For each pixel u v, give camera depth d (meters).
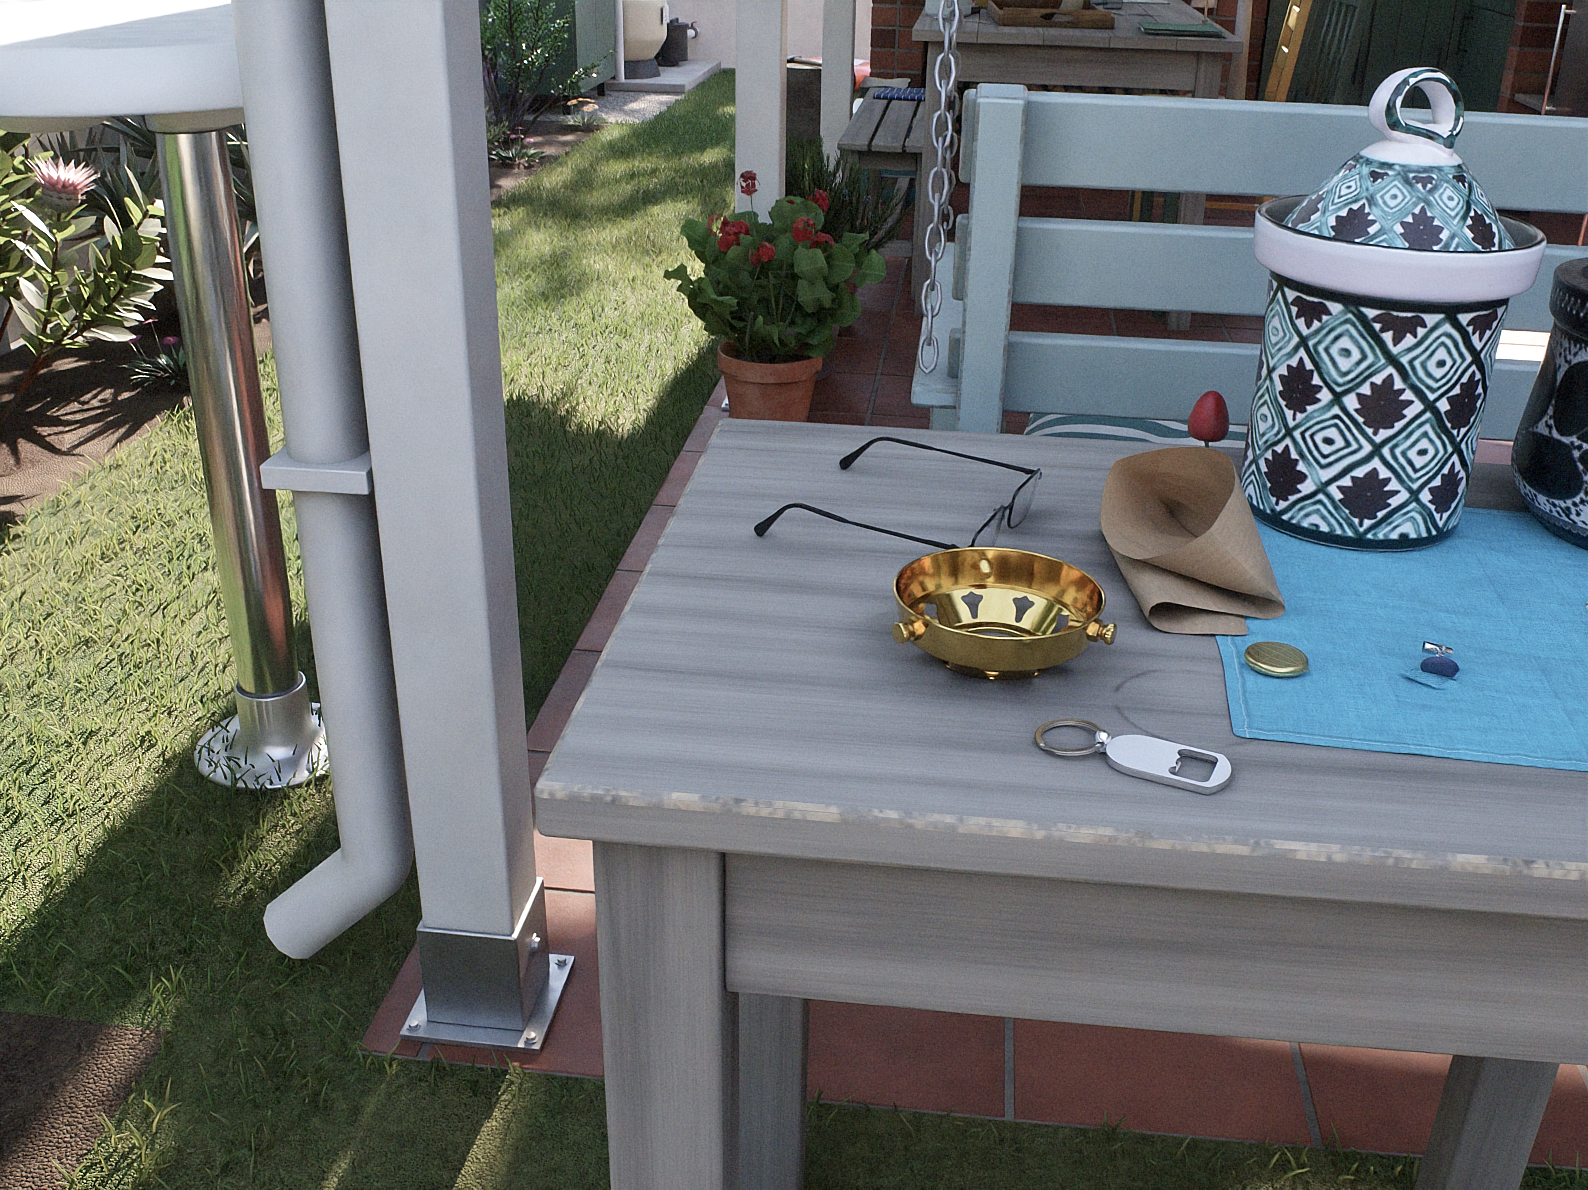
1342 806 0.654
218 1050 1.528
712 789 0.659
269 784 1.984
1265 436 0.915
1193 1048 1.575
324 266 1.266
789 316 3.084
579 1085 1.515
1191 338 3.999
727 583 0.847
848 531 0.916
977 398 1.306
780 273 3.063
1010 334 1.317
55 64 1.260
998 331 1.267
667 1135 0.765
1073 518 0.941
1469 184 0.838
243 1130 1.449
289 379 1.305
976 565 0.812
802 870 0.694
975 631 0.796
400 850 1.530
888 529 0.920
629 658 0.766
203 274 1.757
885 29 6.226
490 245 1.302
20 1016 1.583
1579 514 0.884
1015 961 0.701
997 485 0.989
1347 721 0.718
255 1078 1.512
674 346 3.847
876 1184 1.406
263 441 1.881
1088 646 0.786
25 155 3.105
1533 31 5.338
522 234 4.924
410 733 1.431
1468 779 0.674
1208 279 1.258
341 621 1.402
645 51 8.275
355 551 1.380
